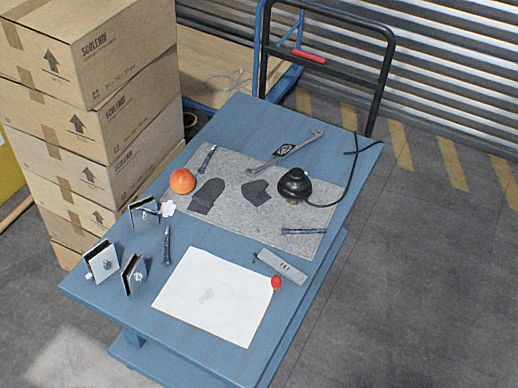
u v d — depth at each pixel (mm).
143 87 1514
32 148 1619
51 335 1996
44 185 1762
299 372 1938
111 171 1524
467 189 2590
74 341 1984
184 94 2709
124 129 1498
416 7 2483
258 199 1646
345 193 1677
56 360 1932
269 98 2733
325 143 1842
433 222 2441
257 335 1348
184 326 1357
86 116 1377
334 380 1923
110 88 1381
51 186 1740
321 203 1650
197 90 2735
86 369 1914
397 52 2667
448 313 2126
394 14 2561
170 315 1376
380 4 2563
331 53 2866
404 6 2507
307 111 2942
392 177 2625
